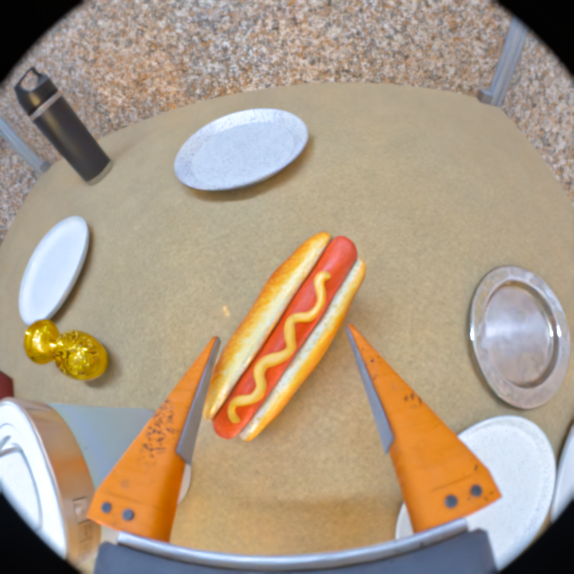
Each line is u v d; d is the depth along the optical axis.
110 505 0.051
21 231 0.399
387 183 0.276
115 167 0.393
